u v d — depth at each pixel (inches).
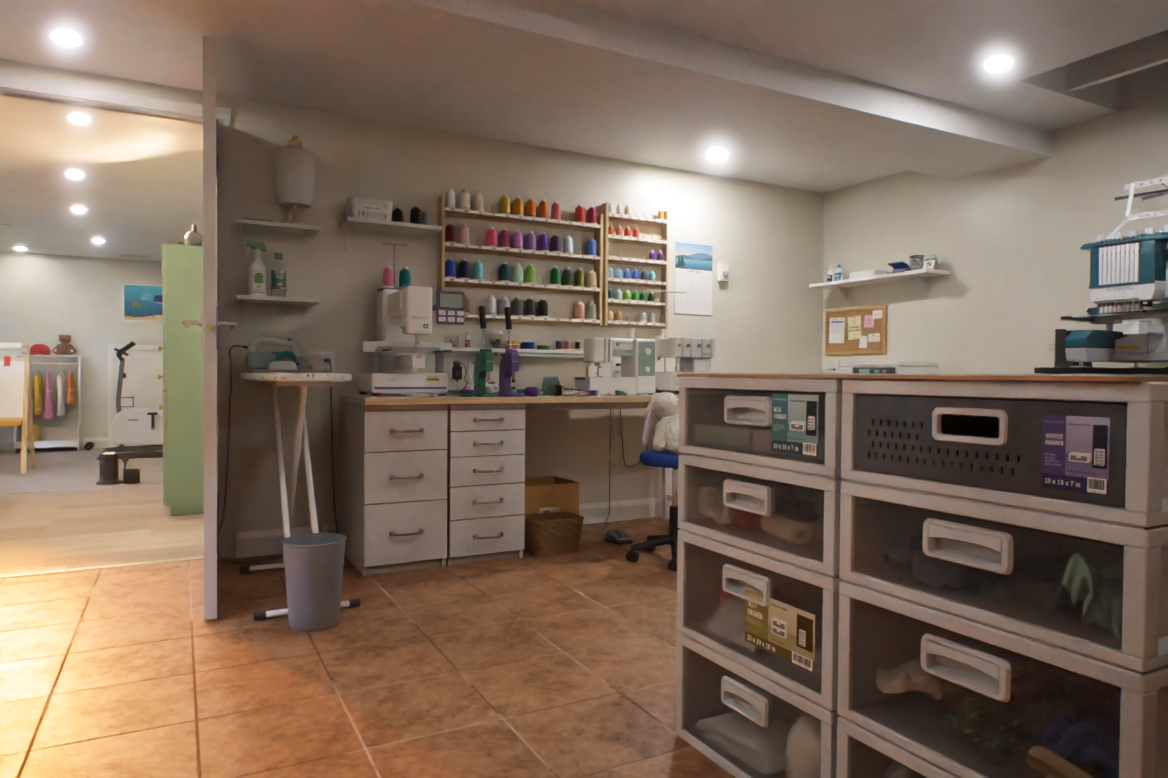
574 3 100.50
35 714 74.44
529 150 163.50
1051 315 151.34
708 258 186.40
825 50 114.85
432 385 138.02
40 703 76.91
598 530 164.41
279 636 96.94
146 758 66.15
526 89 117.61
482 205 155.99
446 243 152.09
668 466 132.33
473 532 134.24
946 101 135.69
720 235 188.19
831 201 202.22
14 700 77.56
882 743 50.44
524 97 135.35
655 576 127.23
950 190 171.05
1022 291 156.52
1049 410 40.96
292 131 140.92
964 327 168.10
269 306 139.71
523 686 82.02
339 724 72.83
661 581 124.18
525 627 101.12
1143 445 36.82
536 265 164.85
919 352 178.33
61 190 208.04
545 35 98.81
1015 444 42.62
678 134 155.48
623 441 176.22
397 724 72.92
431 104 139.24
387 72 124.57
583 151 167.85
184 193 210.42
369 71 124.22
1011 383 42.61
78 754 66.75
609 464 173.44
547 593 116.88
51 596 113.32
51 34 111.31
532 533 140.49
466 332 155.56
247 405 138.31
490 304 157.22
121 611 106.52
